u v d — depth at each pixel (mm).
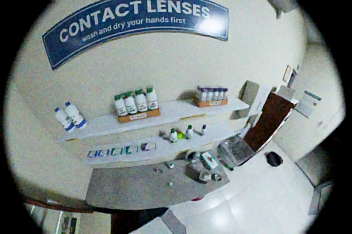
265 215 434
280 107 524
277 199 519
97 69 247
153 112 324
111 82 308
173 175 760
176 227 448
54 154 284
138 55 275
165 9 160
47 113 209
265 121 761
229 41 285
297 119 836
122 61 269
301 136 726
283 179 726
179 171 793
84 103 310
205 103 369
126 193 579
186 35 257
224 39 270
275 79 527
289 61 371
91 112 355
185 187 652
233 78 443
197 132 601
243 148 892
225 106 385
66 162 388
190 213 831
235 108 376
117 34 184
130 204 498
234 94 532
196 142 529
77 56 169
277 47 278
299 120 782
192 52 314
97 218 297
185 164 855
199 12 178
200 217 759
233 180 1146
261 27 196
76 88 247
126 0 98
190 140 546
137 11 144
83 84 255
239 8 143
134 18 161
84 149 502
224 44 297
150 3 131
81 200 358
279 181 747
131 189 620
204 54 327
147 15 165
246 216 569
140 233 269
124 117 300
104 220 306
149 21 184
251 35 248
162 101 447
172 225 433
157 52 287
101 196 493
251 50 318
